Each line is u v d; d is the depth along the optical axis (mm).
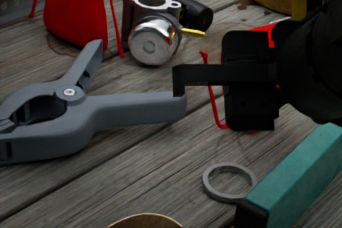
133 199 570
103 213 553
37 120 638
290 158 560
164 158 620
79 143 600
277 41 433
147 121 640
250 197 515
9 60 731
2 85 691
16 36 776
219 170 612
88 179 585
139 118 636
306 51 382
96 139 633
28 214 543
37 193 565
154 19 737
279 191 524
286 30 436
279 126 681
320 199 595
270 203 512
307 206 578
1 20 801
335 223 572
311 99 398
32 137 580
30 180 577
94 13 741
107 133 642
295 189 538
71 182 580
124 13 766
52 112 647
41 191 567
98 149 621
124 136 641
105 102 626
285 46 422
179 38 751
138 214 513
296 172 546
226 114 439
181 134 653
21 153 585
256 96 431
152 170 604
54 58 744
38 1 846
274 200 515
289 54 407
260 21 872
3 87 688
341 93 375
